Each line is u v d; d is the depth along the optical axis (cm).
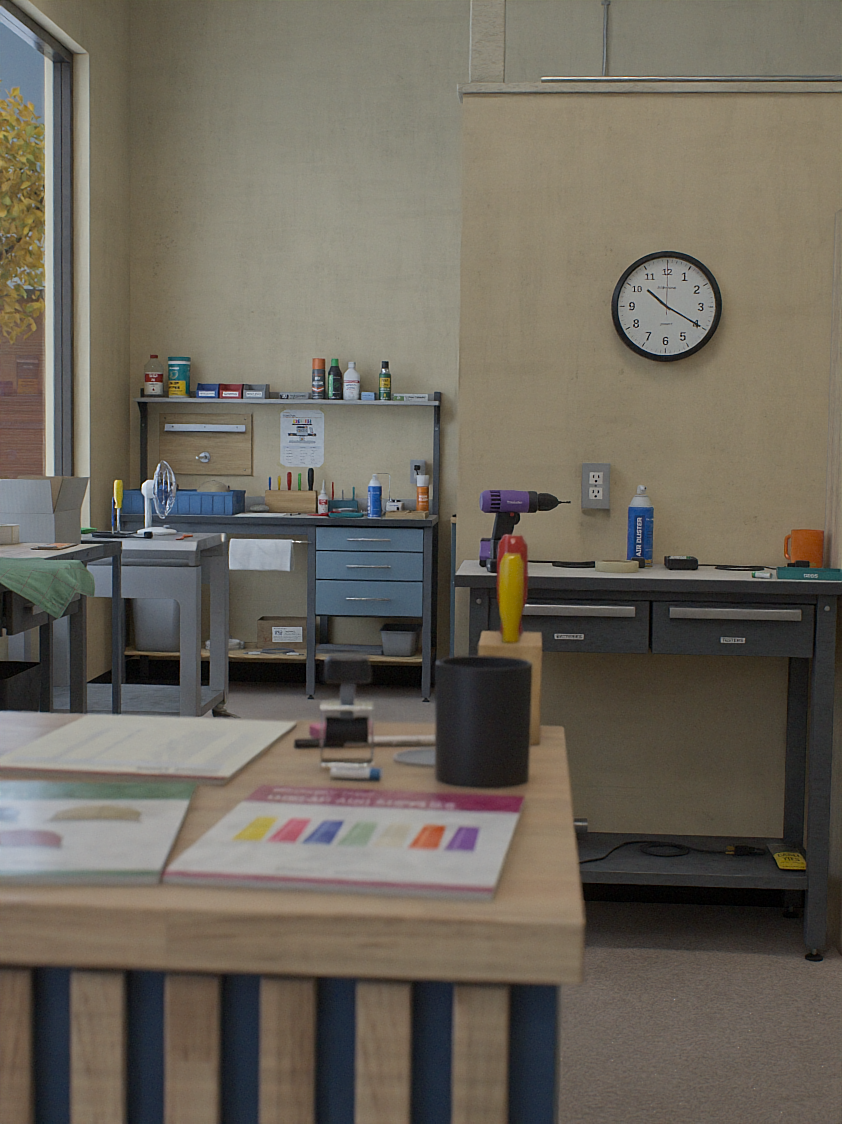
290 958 97.8
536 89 407.9
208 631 797.2
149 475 793.7
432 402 763.5
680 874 376.8
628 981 360.1
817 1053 318.9
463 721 132.6
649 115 407.8
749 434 411.7
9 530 452.1
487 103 410.5
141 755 142.1
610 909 415.7
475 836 114.2
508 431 416.1
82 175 712.1
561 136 409.7
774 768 417.5
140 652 751.0
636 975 364.3
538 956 96.7
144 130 781.6
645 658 417.8
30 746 145.6
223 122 778.5
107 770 135.5
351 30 771.0
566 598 409.7
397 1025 99.6
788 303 408.7
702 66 760.4
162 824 116.1
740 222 408.1
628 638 374.3
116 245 760.4
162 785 129.1
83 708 456.6
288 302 782.6
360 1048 99.9
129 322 787.5
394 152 773.7
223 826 116.1
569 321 412.9
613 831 421.7
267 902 99.3
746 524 413.5
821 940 375.1
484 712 132.2
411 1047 100.5
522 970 96.9
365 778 134.9
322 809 121.9
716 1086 301.8
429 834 114.6
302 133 776.2
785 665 415.3
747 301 409.4
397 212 775.7
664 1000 348.2
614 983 358.7
